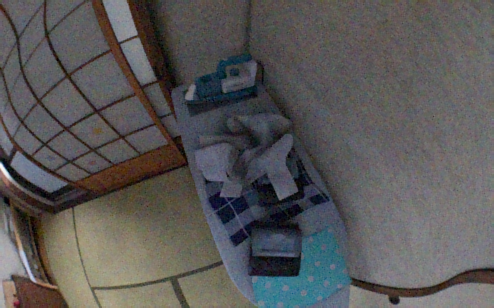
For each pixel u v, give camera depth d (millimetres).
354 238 436
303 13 330
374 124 285
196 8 471
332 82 356
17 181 474
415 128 196
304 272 360
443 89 116
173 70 671
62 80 362
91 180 951
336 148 426
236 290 932
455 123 107
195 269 986
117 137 777
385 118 255
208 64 722
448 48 61
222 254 381
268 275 317
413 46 139
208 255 1036
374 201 335
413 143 207
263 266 321
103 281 834
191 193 1228
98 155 793
